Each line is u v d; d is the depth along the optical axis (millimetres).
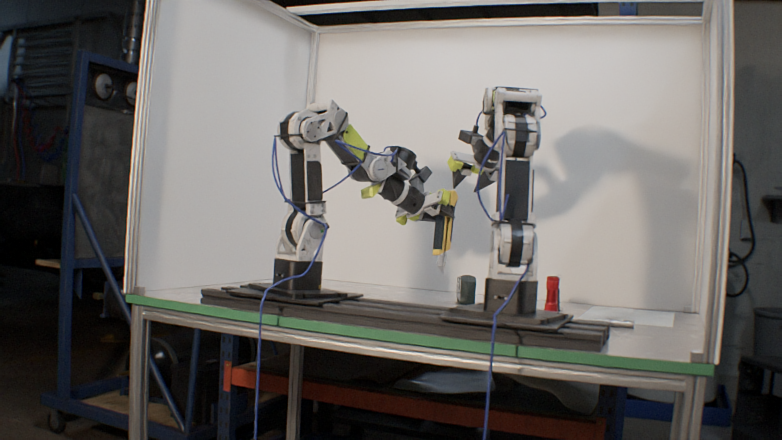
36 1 6324
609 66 1883
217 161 1806
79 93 2888
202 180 1753
